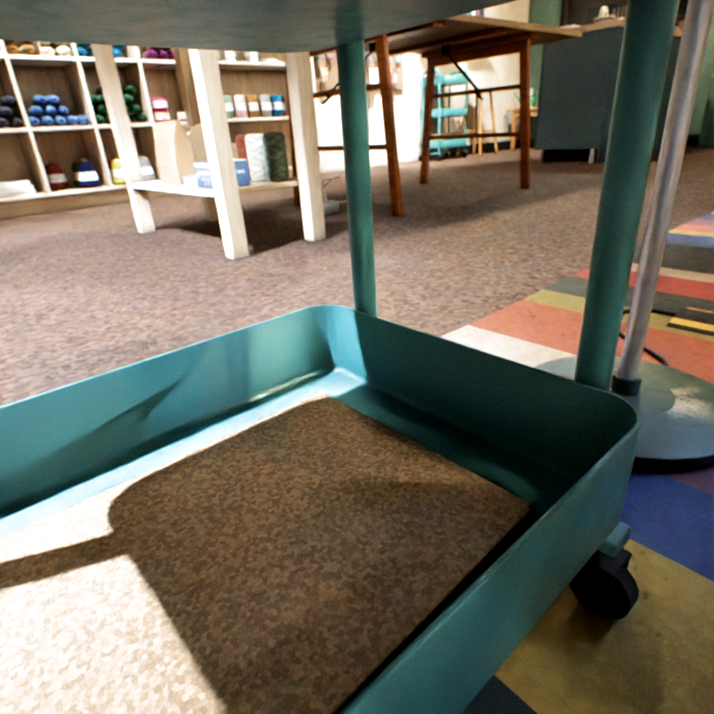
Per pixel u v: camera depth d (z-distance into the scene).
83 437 0.368
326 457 0.361
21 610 0.257
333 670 0.218
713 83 4.358
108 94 1.831
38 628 0.246
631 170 0.254
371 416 0.425
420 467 0.344
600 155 3.754
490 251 1.423
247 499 0.324
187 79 1.997
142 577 0.271
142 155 3.197
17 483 0.347
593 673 0.333
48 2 0.209
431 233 1.707
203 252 1.643
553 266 1.242
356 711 0.144
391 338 0.433
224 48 0.344
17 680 0.223
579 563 0.261
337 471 0.345
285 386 0.482
